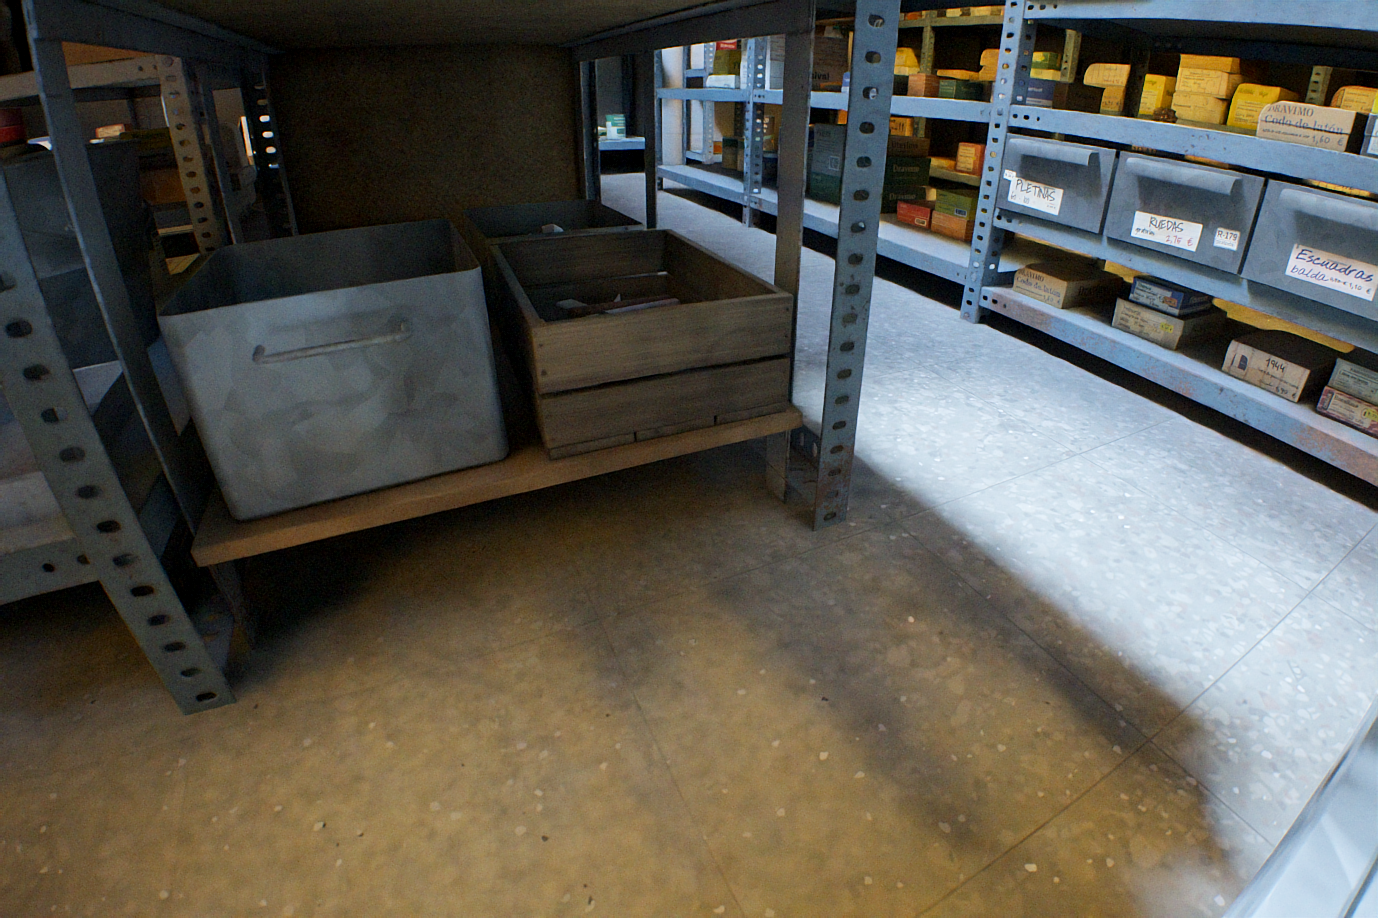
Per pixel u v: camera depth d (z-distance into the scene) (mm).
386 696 414
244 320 339
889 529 627
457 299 407
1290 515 674
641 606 516
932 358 1039
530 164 1072
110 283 312
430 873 312
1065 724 428
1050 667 476
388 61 889
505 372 622
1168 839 348
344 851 314
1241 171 1015
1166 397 957
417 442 431
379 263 551
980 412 871
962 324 1206
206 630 405
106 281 307
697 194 2495
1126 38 1092
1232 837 346
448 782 363
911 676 466
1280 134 716
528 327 445
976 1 1471
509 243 661
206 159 870
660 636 489
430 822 339
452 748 385
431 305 399
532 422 534
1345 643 493
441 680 432
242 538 373
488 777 370
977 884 329
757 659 474
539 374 448
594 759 390
